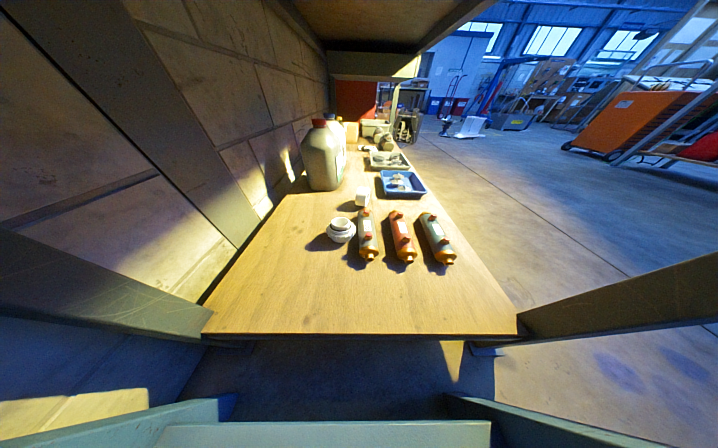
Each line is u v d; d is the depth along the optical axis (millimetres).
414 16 662
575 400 356
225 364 382
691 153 1396
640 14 6779
